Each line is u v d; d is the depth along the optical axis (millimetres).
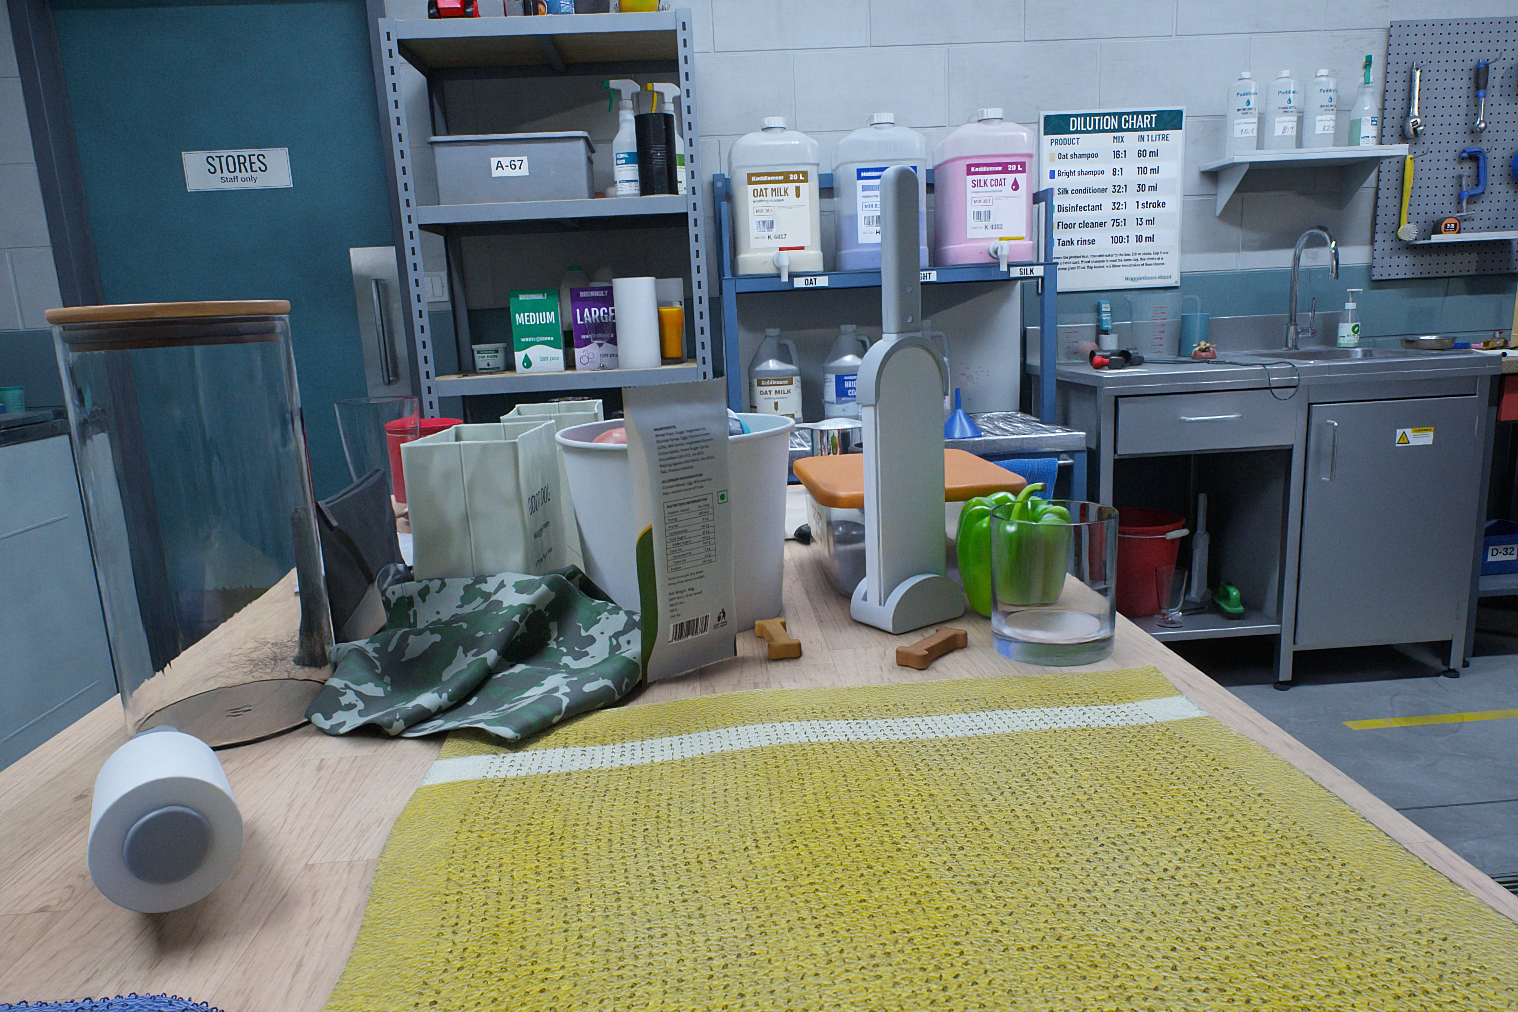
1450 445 2651
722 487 645
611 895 409
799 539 1029
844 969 356
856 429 1236
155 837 383
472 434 816
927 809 466
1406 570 2714
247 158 2974
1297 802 452
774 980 353
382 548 817
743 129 2956
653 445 610
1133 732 536
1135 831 438
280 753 572
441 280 2976
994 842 434
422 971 365
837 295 3020
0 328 2932
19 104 2817
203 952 391
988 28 2944
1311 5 2990
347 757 562
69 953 395
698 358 2622
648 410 615
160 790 387
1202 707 572
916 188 690
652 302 2634
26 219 2877
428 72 2849
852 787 489
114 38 2889
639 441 608
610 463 704
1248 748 507
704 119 2943
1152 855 418
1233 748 508
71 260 2903
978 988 344
